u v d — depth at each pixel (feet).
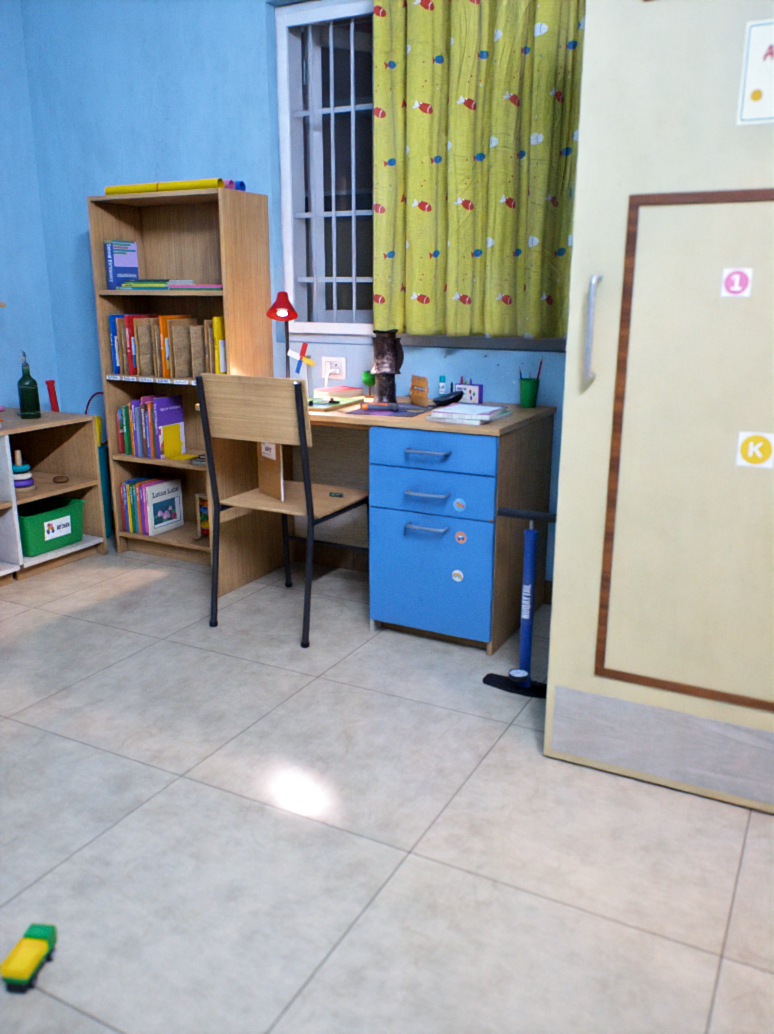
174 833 5.888
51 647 8.927
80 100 11.673
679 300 5.559
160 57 10.914
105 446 12.818
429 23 8.874
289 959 4.784
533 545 7.619
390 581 9.014
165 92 11.004
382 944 4.895
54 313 12.848
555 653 6.574
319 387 10.971
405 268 9.898
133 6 10.922
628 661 6.312
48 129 12.057
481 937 4.949
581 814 6.109
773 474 5.543
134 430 11.514
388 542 8.911
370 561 9.073
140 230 11.653
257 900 5.245
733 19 5.054
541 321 9.026
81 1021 4.378
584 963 4.760
